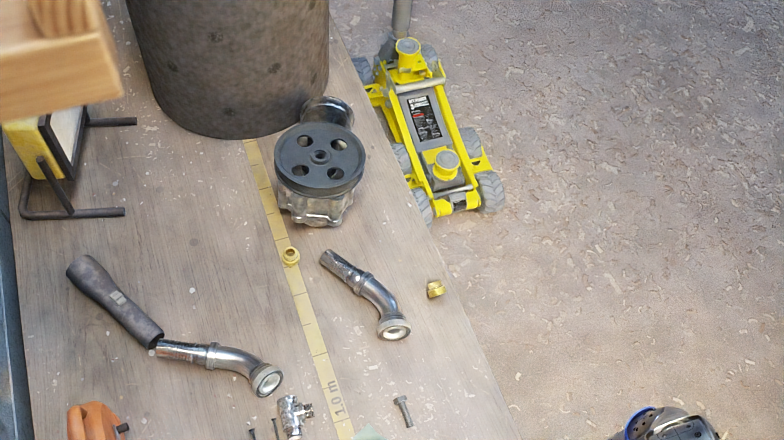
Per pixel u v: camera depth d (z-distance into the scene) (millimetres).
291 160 1002
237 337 998
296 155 1009
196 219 1094
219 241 1076
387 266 1074
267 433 931
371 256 1081
